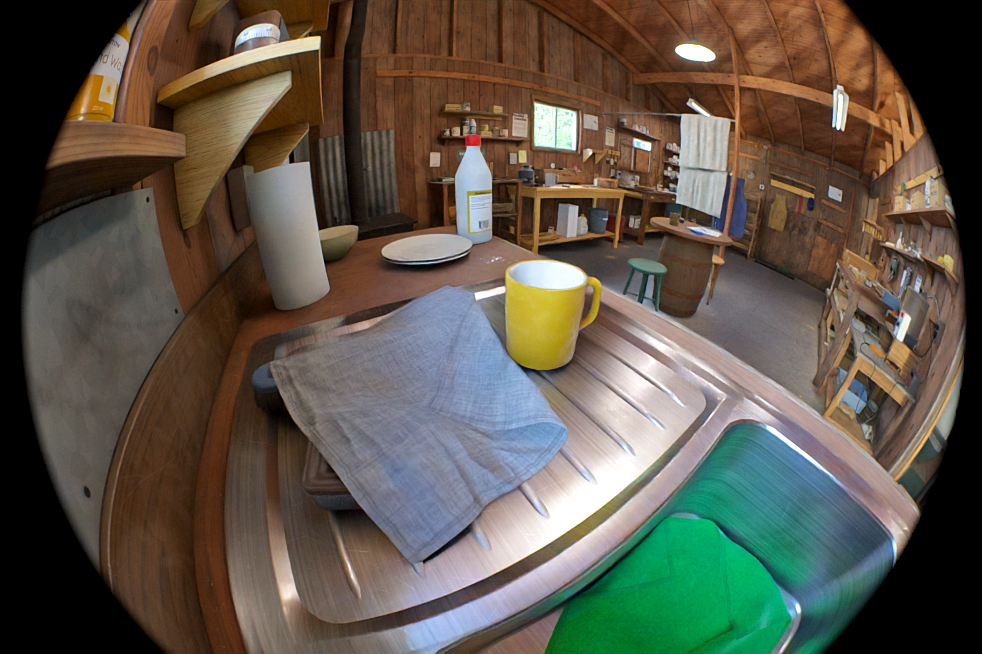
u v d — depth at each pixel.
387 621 0.093
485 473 0.185
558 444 0.215
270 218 0.339
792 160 2.833
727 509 0.225
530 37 2.515
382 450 0.170
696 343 0.330
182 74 0.115
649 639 0.137
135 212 0.109
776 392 0.232
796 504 0.143
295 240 0.377
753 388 0.245
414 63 2.116
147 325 0.134
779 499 0.165
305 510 0.152
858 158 1.336
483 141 2.890
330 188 2.316
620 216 3.716
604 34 2.617
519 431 0.231
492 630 0.098
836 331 1.127
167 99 0.101
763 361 1.598
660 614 0.162
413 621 0.095
